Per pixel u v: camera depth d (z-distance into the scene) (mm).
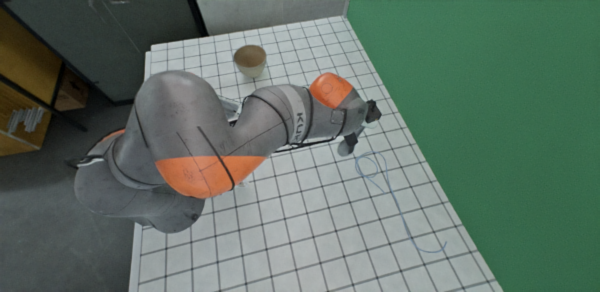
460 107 830
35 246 1643
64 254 1617
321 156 1077
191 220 917
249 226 933
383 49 1210
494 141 739
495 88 704
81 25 1546
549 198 636
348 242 905
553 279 674
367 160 1067
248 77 1304
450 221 941
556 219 633
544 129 613
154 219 819
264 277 850
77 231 1684
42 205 1772
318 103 500
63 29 1547
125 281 1538
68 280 1547
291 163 1061
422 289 834
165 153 331
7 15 1641
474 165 825
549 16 563
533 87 617
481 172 805
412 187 1007
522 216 711
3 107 1718
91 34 1603
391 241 906
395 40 1101
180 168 334
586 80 526
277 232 923
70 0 1423
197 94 349
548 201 640
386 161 1064
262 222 940
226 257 881
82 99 2176
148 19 1592
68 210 1753
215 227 932
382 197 987
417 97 1033
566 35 542
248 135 403
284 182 1019
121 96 2101
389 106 1209
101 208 584
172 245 901
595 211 557
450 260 877
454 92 842
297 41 1441
